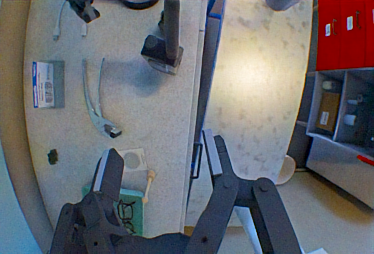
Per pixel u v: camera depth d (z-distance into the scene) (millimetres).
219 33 480
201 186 591
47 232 382
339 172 1026
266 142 573
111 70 318
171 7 81
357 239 557
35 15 254
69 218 78
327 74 989
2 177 230
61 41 285
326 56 898
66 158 356
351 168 918
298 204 938
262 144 573
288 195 1052
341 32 734
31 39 269
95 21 285
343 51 748
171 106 353
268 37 475
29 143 333
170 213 426
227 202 73
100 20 286
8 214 232
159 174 391
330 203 920
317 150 1300
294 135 1420
